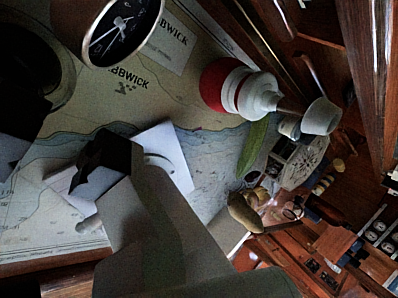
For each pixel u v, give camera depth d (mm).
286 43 328
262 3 254
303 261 2424
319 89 428
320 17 295
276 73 352
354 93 585
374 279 877
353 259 903
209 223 486
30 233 238
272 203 705
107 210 55
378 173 692
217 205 474
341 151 896
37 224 237
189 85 261
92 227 232
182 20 214
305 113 152
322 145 498
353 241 893
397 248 834
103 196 56
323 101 149
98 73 194
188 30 224
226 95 214
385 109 229
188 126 296
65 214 252
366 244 921
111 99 213
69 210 252
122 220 52
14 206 212
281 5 247
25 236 236
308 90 447
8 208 209
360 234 867
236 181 468
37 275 268
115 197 53
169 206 198
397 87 178
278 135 473
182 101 267
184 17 214
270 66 333
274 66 338
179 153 299
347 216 996
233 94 208
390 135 304
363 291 2491
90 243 301
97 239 305
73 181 54
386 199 904
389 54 144
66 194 228
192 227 182
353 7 109
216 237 460
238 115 350
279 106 179
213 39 247
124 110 228
